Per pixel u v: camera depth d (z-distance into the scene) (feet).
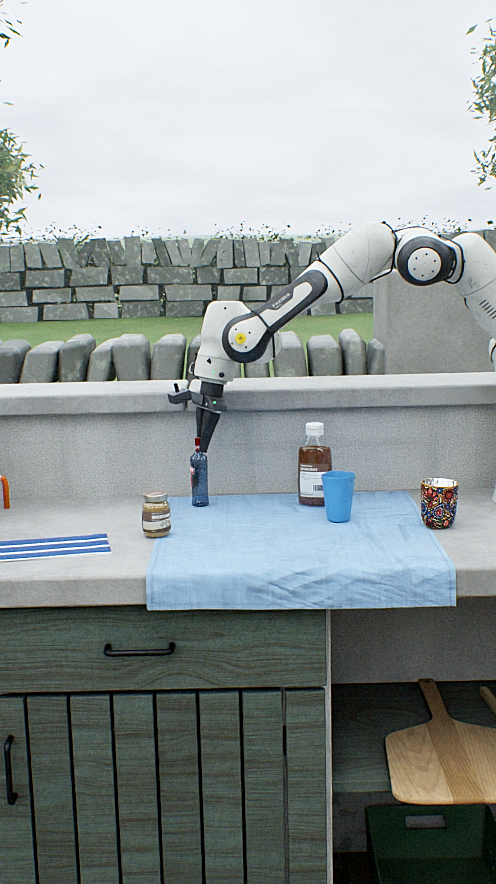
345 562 6.638
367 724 7.807
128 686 6.768
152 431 8.406
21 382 14.071
